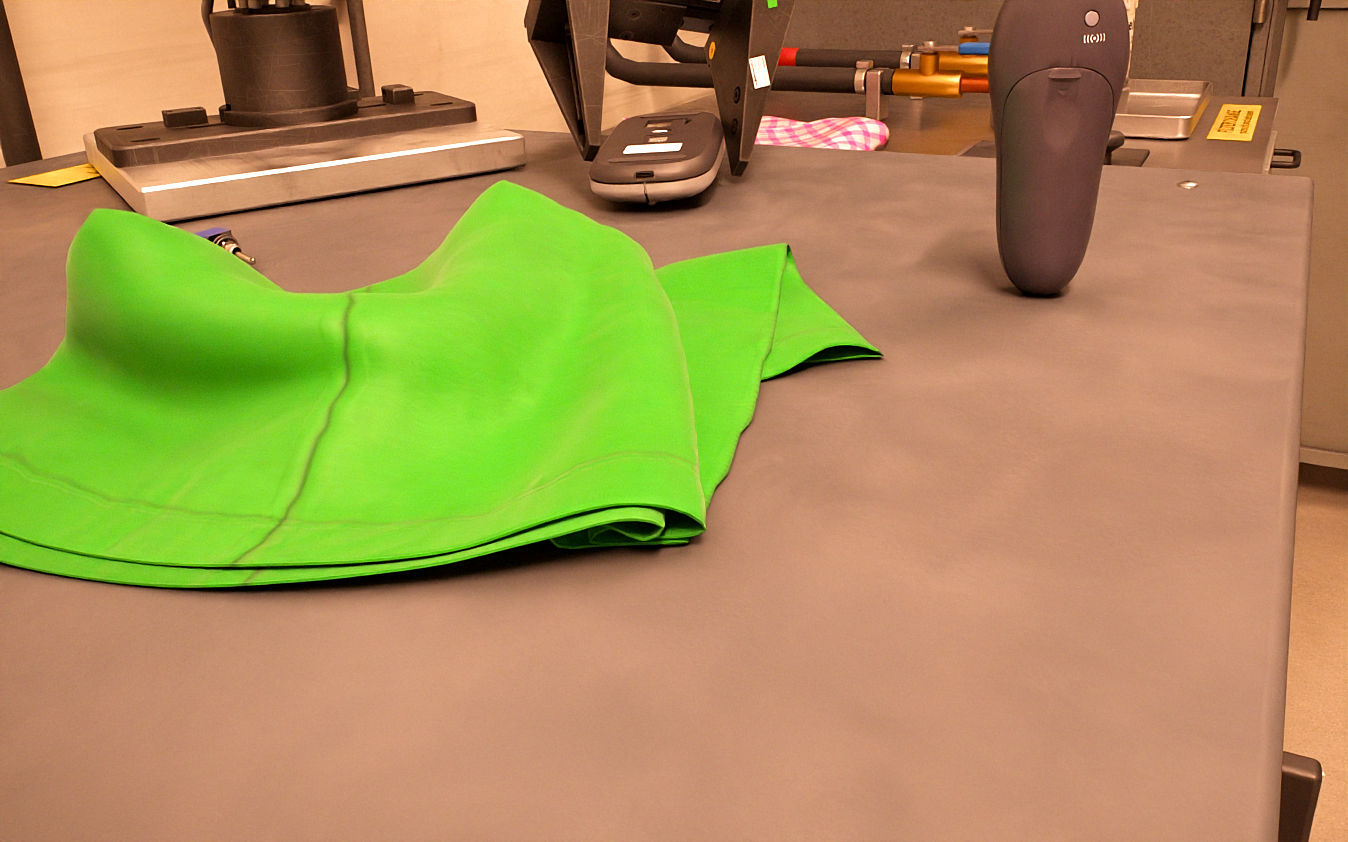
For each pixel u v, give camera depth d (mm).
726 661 204
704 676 201
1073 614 214
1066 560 232
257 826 171
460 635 215
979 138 1063
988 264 422
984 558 233
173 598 230
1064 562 231
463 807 173
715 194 541
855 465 274
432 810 173
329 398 275
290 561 233
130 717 196
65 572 238
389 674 204
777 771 178
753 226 484
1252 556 231
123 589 234
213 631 219
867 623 214
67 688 204
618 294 328
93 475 273
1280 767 179
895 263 427
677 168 499
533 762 182
